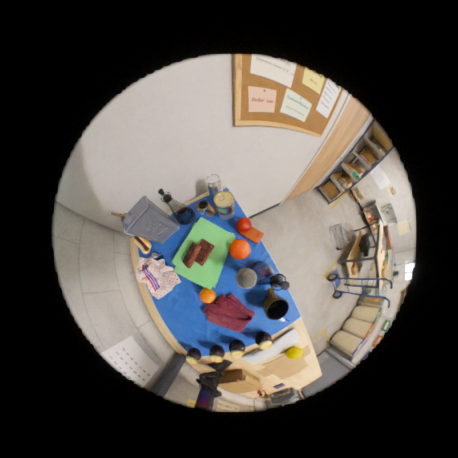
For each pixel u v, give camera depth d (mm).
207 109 132
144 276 278
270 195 973
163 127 127
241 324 249
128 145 98
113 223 259
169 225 333
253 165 474
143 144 134
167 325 259
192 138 215
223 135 251
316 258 1194
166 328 252
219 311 275
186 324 271
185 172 333
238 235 386
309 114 151
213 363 185
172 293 313
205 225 360
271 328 267
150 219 241
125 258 314
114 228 281
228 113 166
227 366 174
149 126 96
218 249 334
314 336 732
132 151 125
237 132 255
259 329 268
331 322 770
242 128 242
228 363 184
